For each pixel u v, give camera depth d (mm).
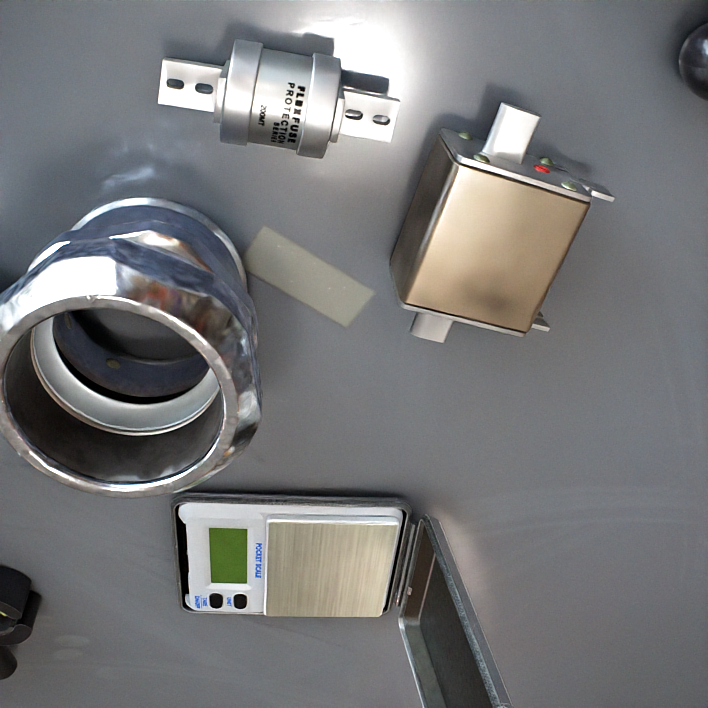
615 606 372
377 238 246
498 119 210
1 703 386
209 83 197
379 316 263
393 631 367
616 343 278
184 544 318
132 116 216
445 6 206
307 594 324
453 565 279
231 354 188
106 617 346
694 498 331
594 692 421
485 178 206
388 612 344
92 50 204
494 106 224
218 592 322
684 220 250
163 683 380
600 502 326
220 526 299
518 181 207
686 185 243
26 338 197
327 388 279
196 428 219
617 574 357
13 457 286
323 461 299
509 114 209
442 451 301
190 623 352
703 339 280
